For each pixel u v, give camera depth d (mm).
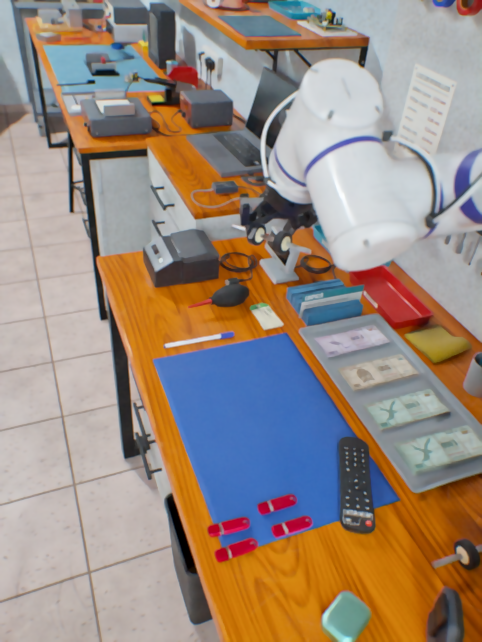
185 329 1209
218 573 793
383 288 1380
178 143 1968
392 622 758
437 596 729
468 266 1235
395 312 1304
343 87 642
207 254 1306
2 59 4065
